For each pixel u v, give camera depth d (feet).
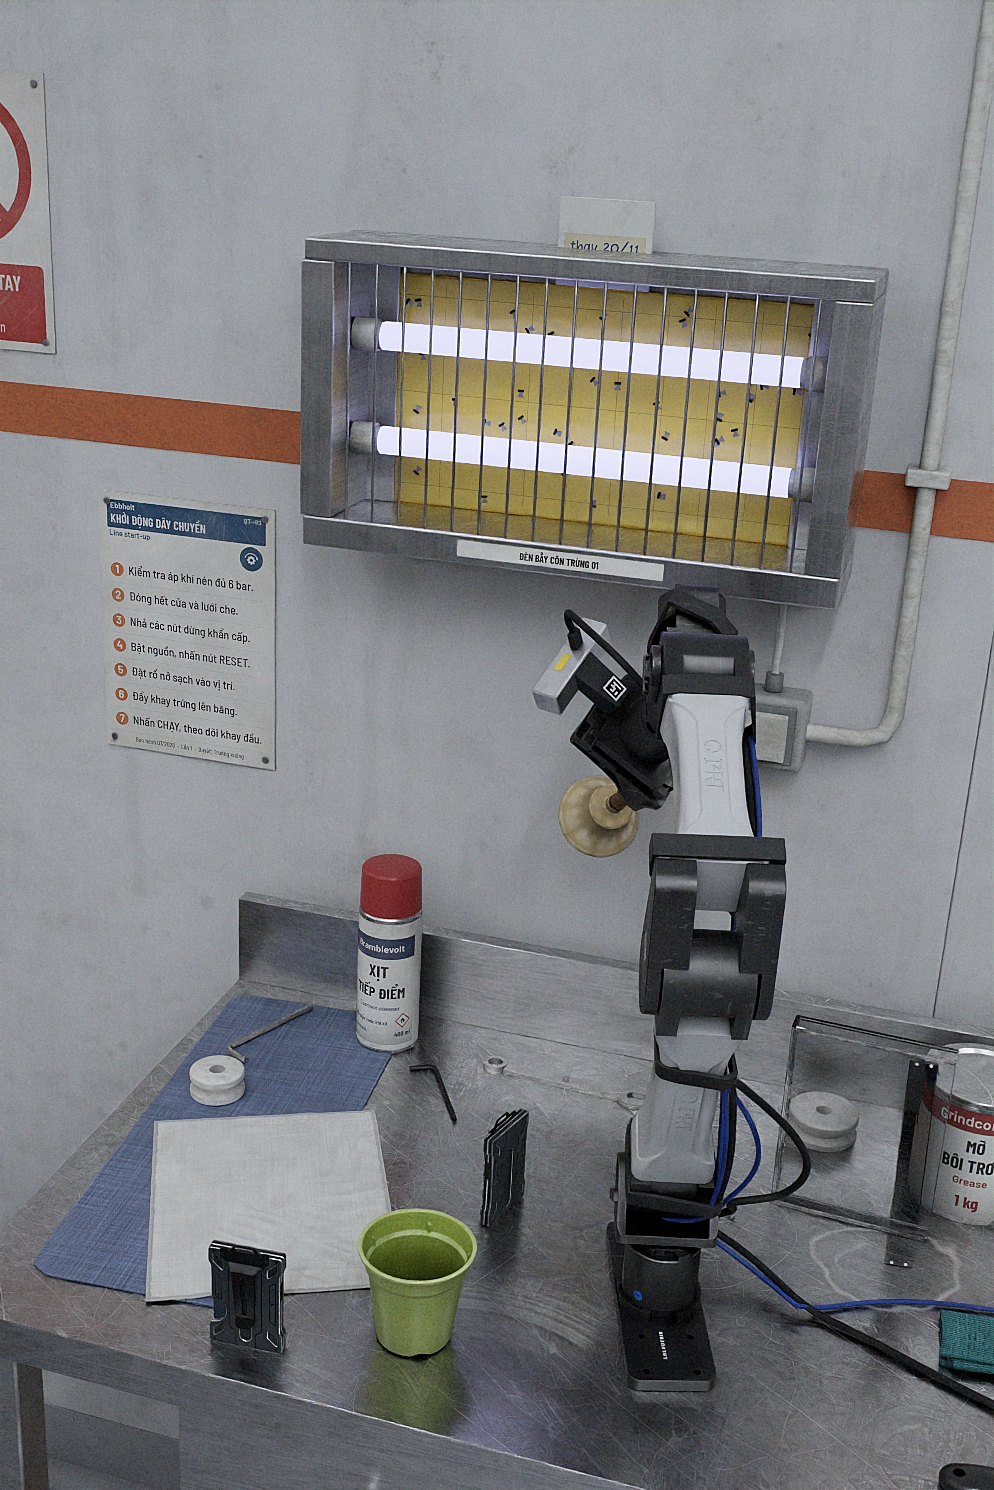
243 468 5.854
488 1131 5.365
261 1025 5.895
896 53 4.828
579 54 5.081
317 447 5.286
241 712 6.162
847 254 5.045
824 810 5.643
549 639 5.730
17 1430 4.664
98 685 6.320
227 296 5.663
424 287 5.357
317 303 5.132
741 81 4.973
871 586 5.351
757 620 5.496
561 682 4.670
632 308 5.188
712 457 4.938
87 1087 6.981
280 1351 4.368
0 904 6.799
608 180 5.177
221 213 5.574
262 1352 4.374
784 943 5.845
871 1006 5.573
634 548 5.169
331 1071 5.639
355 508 5.492
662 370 5.037
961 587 5.269
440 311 5.367
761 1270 4.692
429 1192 5.050
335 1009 6.023
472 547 5.243
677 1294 4.488
